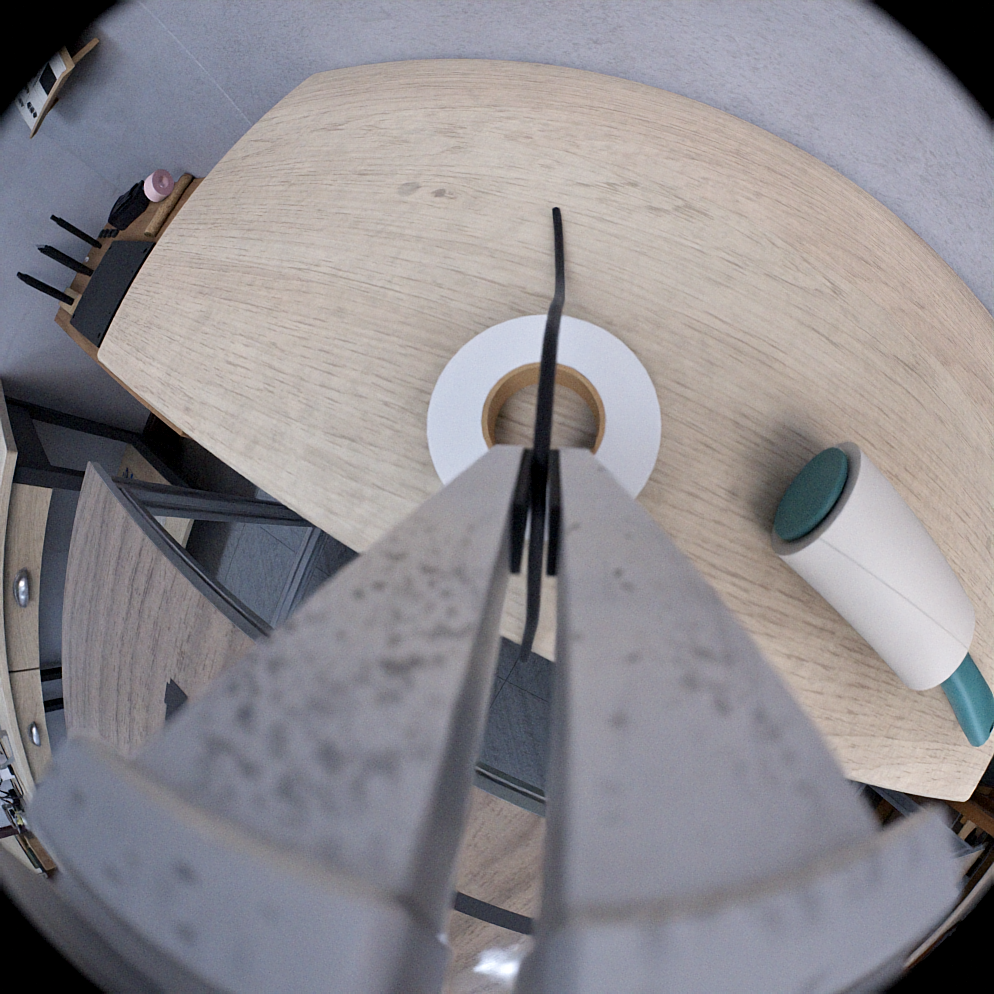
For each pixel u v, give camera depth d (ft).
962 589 0.273
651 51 0.447
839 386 0.451
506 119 0.575
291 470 0.565
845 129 0.346
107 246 1.764
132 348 0.680
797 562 0.366
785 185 0.481
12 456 1.167
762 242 0.484
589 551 0.166
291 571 2.991
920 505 0.410
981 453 0.377
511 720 3.334
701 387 0.486
